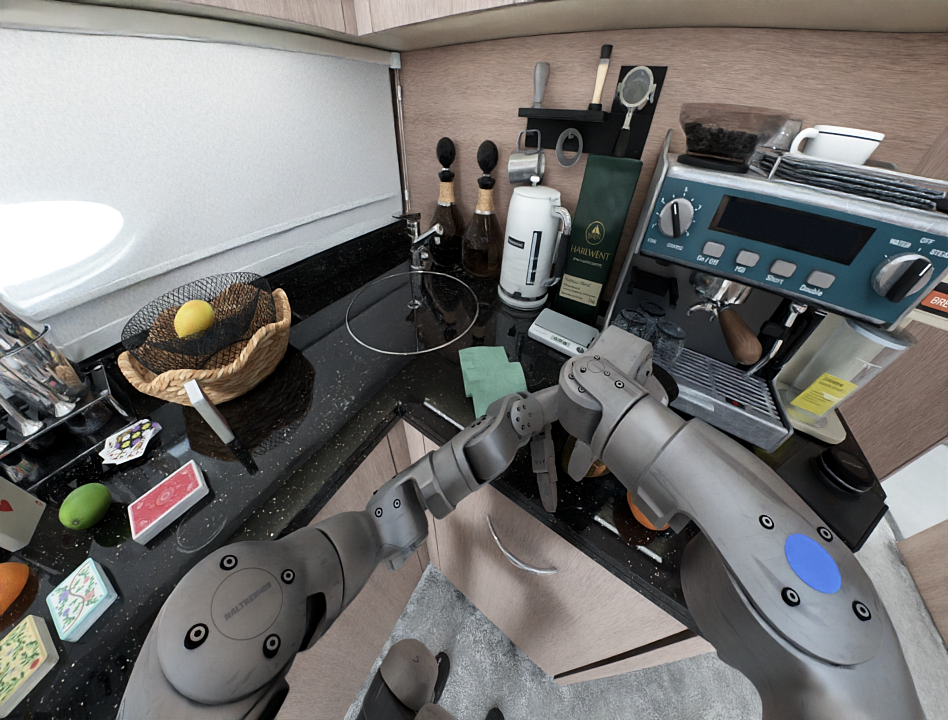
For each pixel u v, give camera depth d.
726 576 0.116
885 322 0.281
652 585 0.309
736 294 0.385
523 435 0.312
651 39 0.498
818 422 0.455
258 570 0.137
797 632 0.095
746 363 0.338
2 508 0.295
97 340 0.464
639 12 0.427
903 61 0.338
